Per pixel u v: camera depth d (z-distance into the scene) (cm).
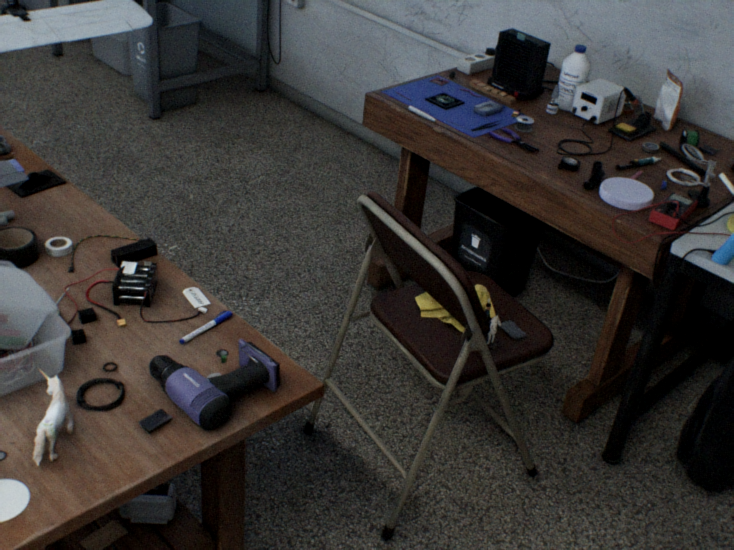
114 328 178.7
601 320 320.7
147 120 419.5
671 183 254.7
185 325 181.6
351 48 408.6
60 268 193.7
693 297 294.2
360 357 291.3
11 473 145.9
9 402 159.1
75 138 398.1
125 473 148.1
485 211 328.3
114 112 423.3
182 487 239.7
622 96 285.5
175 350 174.9
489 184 262.5
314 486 244.2
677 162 266.5
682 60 295.0
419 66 381.7
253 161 395.7
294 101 451.7
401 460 255.2
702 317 308.8
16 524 137.7
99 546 194.0
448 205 379.4
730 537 243.0
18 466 147.2
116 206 354.1
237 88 459.5
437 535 234.3
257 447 254.2
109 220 211.3
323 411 268.8
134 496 147.6
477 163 263.1
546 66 323.1
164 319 182.5
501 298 243.7
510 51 293.2
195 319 183.5
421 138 276.4
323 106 436.5
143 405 161.6
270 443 256.0
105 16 266.9
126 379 166.8
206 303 188.1
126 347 174.3
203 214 355.1
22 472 146.3
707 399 247.6
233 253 334.3
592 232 241.4
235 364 173.1
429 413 272.4
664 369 300.8
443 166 273.7
